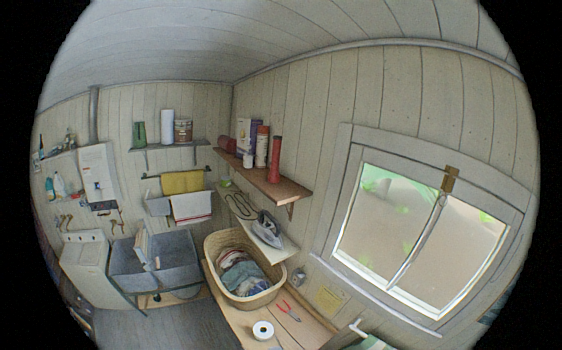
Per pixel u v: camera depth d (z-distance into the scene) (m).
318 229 0.641
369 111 0.434
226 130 1.442
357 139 0.465
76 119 0.399
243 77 1.109
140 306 0.713
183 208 1.169
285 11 0.292
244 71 0.943
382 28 0.265
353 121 0.487
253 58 0.698
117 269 0.678
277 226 0.743
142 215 1.096
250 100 1.063
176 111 1.091
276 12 0.299
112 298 0.502
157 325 0.707
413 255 0.324
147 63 0.514
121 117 0.769
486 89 0.108
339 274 0.550
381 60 0.357
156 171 1.120
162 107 0.998
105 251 0.676
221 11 0.274
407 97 0.326
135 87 0.771
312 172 0.669
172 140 1.077
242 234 1.155
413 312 0.269
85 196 0.559
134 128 0.810
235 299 0.584
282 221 0.893
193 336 0.794
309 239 0.724
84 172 0.513
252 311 0.716
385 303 0.373
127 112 0.796
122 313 0.533
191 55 0.575
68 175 0.411
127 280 0.630
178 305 1.085
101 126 0.645
